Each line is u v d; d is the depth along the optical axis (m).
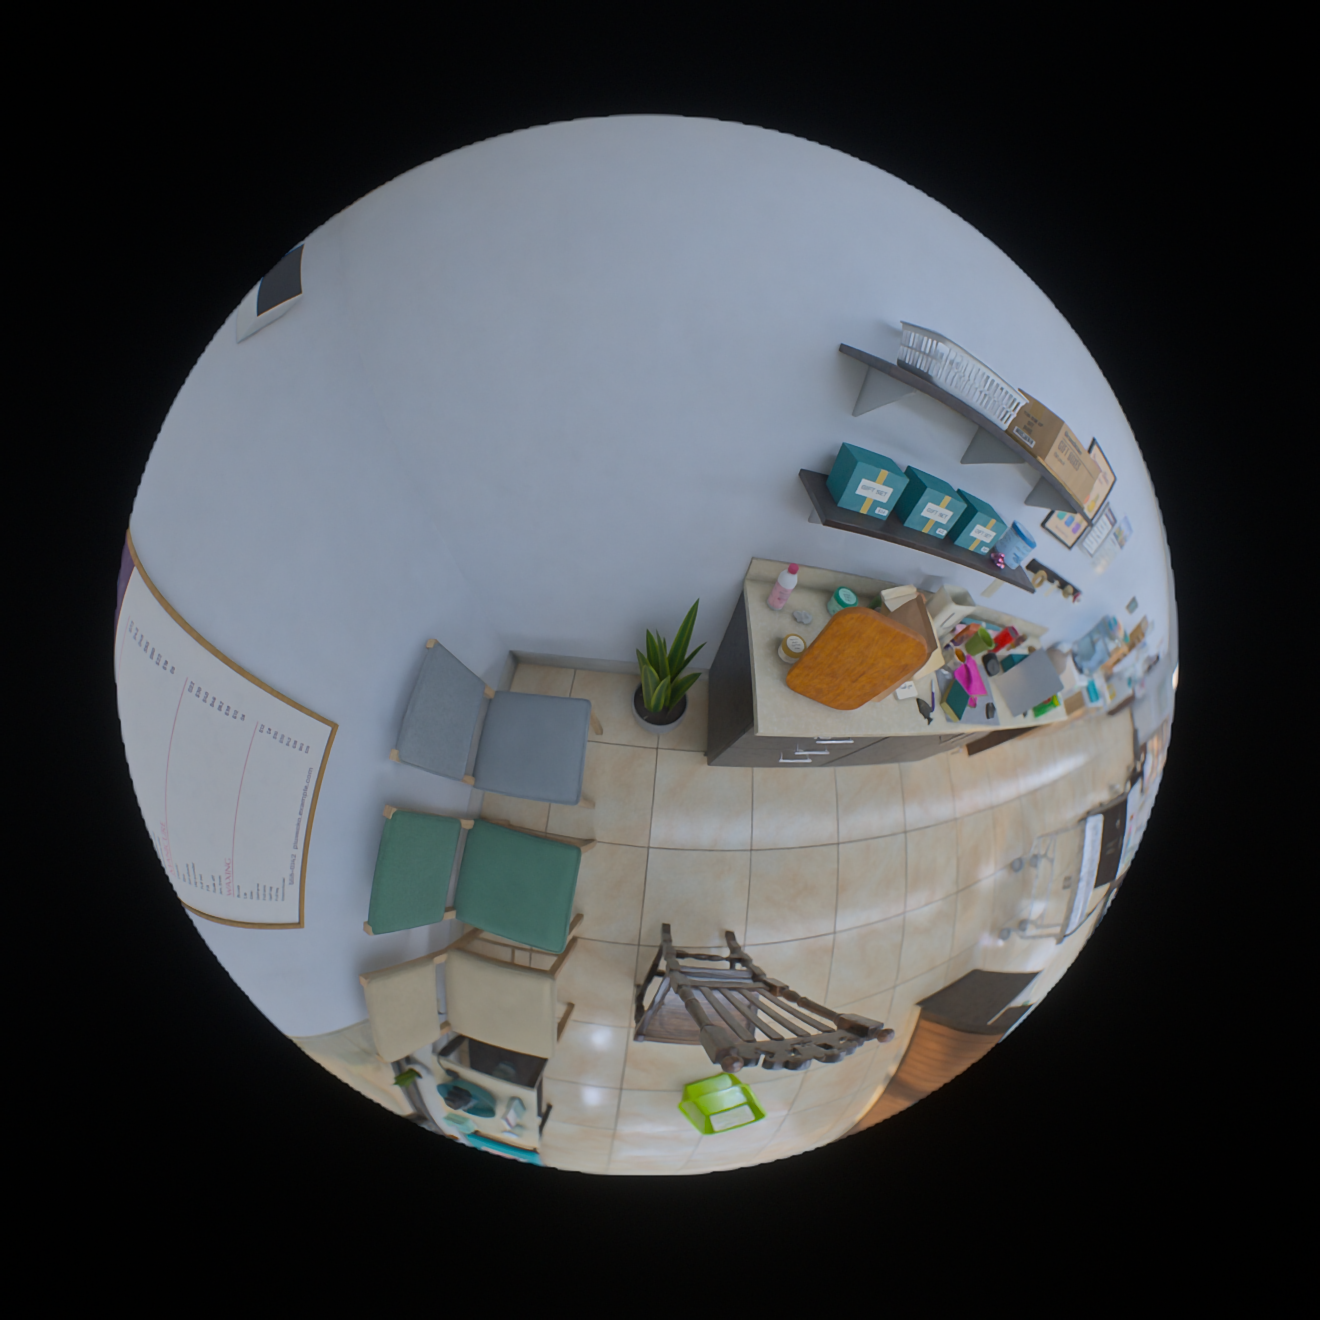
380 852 0.583
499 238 0.256
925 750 1.231
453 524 1.000
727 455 0.739
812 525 0.888
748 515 0.899
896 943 0.989
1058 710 0.798
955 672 0.912
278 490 0.357
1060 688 0.566
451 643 1.221
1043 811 1.175
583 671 1.910
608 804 1.519
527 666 1.917
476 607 1.402
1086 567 0.549
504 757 1.164
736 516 0.909
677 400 0.625
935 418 0.485
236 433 0.182
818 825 1.440
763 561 1.032
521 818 1.454
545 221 0.239
